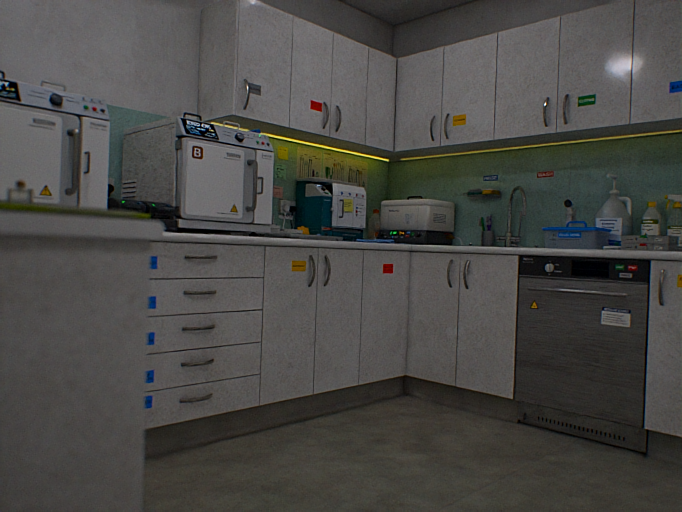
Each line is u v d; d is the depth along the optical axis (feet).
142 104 9.460
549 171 11.104
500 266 9.718
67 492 3.448
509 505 6.446
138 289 3.728
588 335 8.687
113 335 3.620
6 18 8.015
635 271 8.243
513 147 11.331
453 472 7.358
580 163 10.696
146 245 3.758
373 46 13.424
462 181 12.453
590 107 9.496
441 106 11.546
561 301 8.986
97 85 8.931
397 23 13.749
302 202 11.575
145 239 3.753
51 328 3.356
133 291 3.704
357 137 11.548
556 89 9.903
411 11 13.034
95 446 3.559
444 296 10.481
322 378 9.479
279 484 6.786
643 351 8.152
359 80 11.541
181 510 6.032
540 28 10.130
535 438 8.857
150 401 7.327
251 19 9.634
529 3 11.493
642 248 8.707
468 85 11.120
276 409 9.078
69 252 3.416
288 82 10.240
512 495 6.718
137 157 8.725
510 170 11.675
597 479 7.302
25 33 8.191
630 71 9.076
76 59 8.697
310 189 11.419
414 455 7.921
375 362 10.414
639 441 8.313
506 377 9.595
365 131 11.724
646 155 9.913
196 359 7.785
